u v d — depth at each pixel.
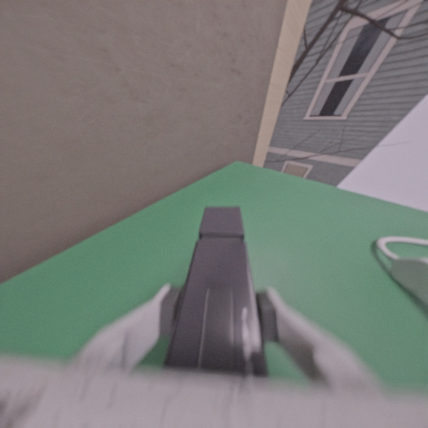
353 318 0.122
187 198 0.325
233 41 0.320
